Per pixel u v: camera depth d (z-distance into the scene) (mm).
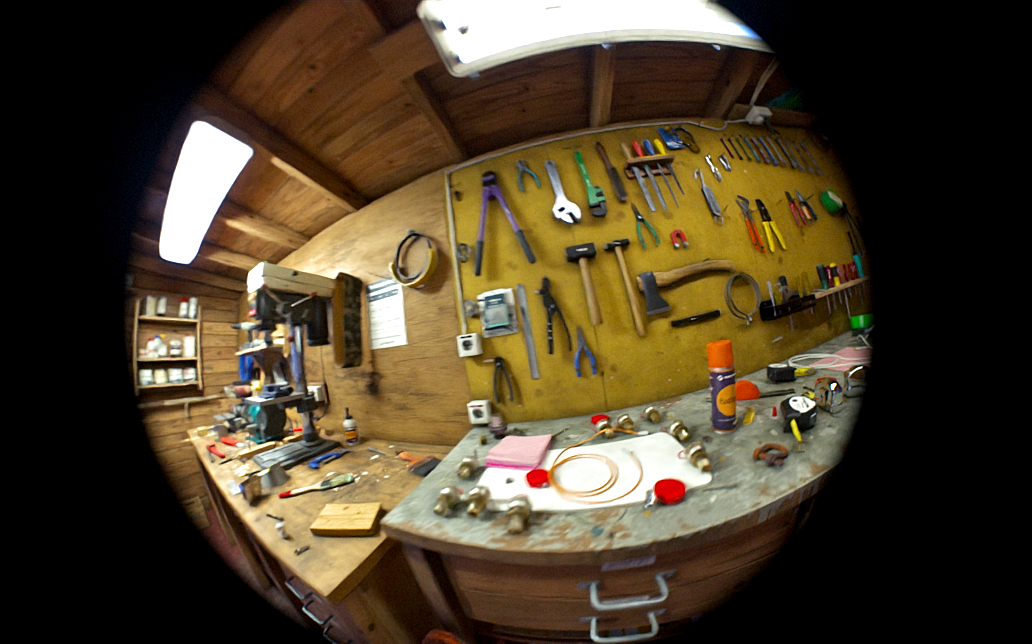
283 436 796
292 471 499
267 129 497
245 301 1432
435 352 802
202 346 1085
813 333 411
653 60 483
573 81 621
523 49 384
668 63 478
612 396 629
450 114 734
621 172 679
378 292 904
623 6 241
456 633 206
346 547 252
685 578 141
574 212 686
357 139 734
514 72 585
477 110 735
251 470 440
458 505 316
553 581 195
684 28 251
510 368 724
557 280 711
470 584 224
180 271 893
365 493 445
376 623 176
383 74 504
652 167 636
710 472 231
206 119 254
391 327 866
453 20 268
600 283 673
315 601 234
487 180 794
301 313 780
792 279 460
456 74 432
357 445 768
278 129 533
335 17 270
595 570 184
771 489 135
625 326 640
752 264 521
